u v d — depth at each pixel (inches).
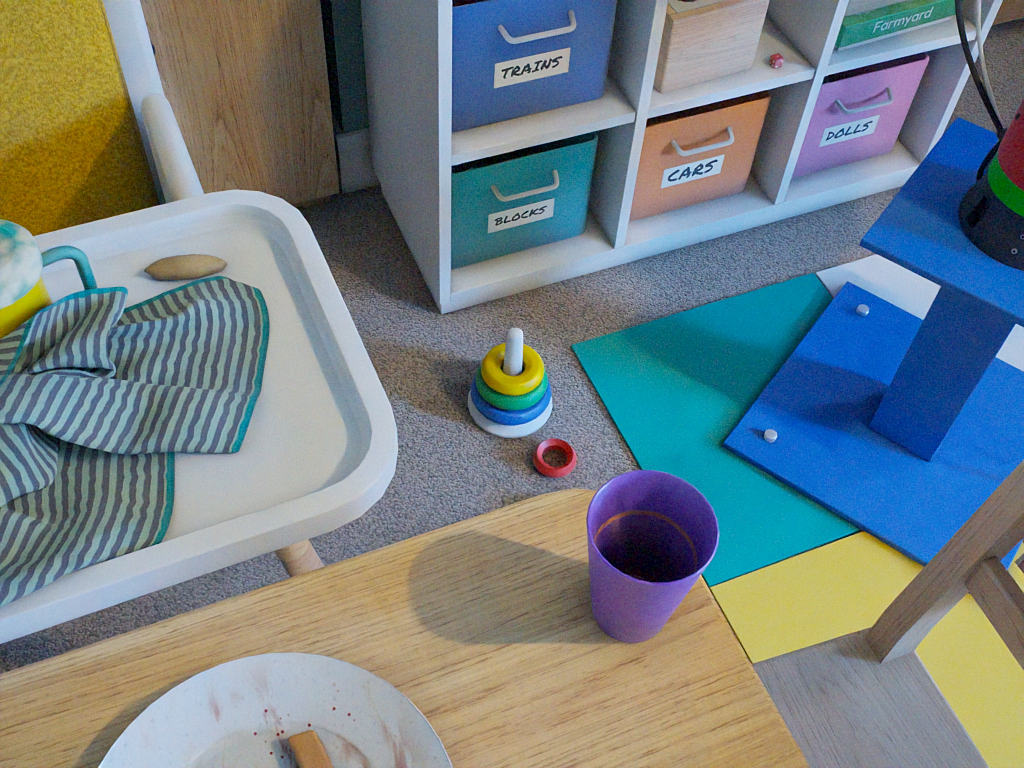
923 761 36.25
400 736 24.04
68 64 36.62
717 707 25.32
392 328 69.66
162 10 59.28
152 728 23.85
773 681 37.72
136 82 38.65
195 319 30.60
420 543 27.63
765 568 60.11
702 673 25.81
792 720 36.91
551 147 72.84
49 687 24.98
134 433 28.03
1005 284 50.73
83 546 25.63
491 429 64.72
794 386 67.29
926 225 52.91
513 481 63.08
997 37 91.64
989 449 65.02
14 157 38.10
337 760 23.96
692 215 73.24
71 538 25.85
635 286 72.74
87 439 27.29
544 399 64.46
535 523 28.12
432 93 56.89
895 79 71.94
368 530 60.74
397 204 71.71
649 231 72.14
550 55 59.14
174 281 32.03
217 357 30.33
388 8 60.34
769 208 74.20
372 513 61.41
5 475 26.23
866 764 36.11
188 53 61.80
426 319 70.24
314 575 26.97
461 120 60.18
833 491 62.76
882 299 72.02
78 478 27.61
